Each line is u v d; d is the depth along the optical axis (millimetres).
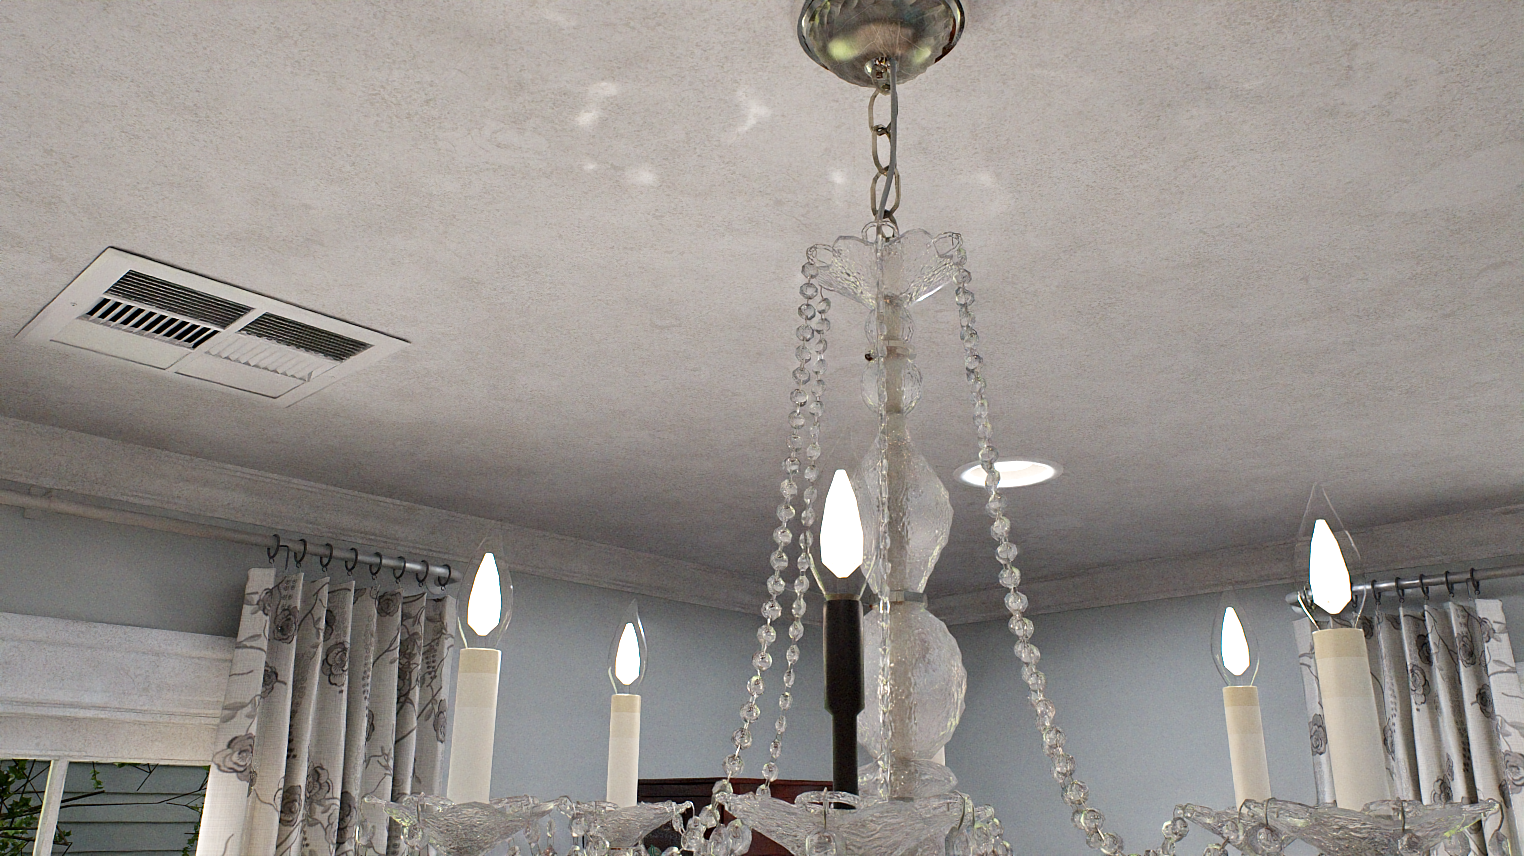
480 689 606
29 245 1211
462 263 1244
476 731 599
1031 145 1016
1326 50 888
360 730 1974
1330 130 991
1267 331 1401
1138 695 2667
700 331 1414
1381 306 1330
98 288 1296
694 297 1321
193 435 1823
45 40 888
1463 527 2238
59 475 1830
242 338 1445
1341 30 865
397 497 2174
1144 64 906
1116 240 1183
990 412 1690
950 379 1564
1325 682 526
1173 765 2571
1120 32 869
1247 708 755
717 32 873
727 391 1615
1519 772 2010
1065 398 1631
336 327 1396
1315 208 1118
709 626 2814
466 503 2212
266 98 958
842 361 1504
